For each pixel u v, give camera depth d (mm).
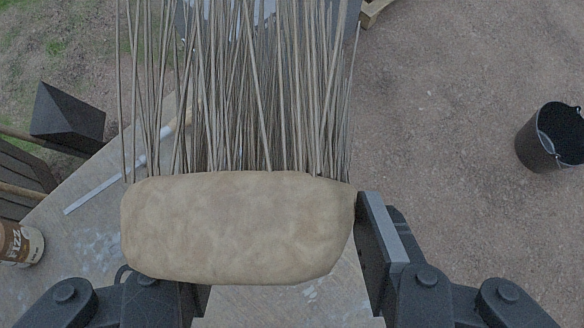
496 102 1604
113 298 69
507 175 1465
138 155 517
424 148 1500
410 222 1373
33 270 444
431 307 65
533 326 59
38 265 448
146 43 62
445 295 67
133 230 52
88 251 460
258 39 81
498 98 1614
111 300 68
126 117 1511
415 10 1806
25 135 1022
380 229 90
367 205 101
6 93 1547
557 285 1286
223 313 439
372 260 91
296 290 453
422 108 1571
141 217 52
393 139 1510
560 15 1872
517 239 1357
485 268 1311
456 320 67
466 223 1378
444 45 1722
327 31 91
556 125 1466
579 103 1630
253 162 66
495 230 1369
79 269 450
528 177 1462
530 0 1900
